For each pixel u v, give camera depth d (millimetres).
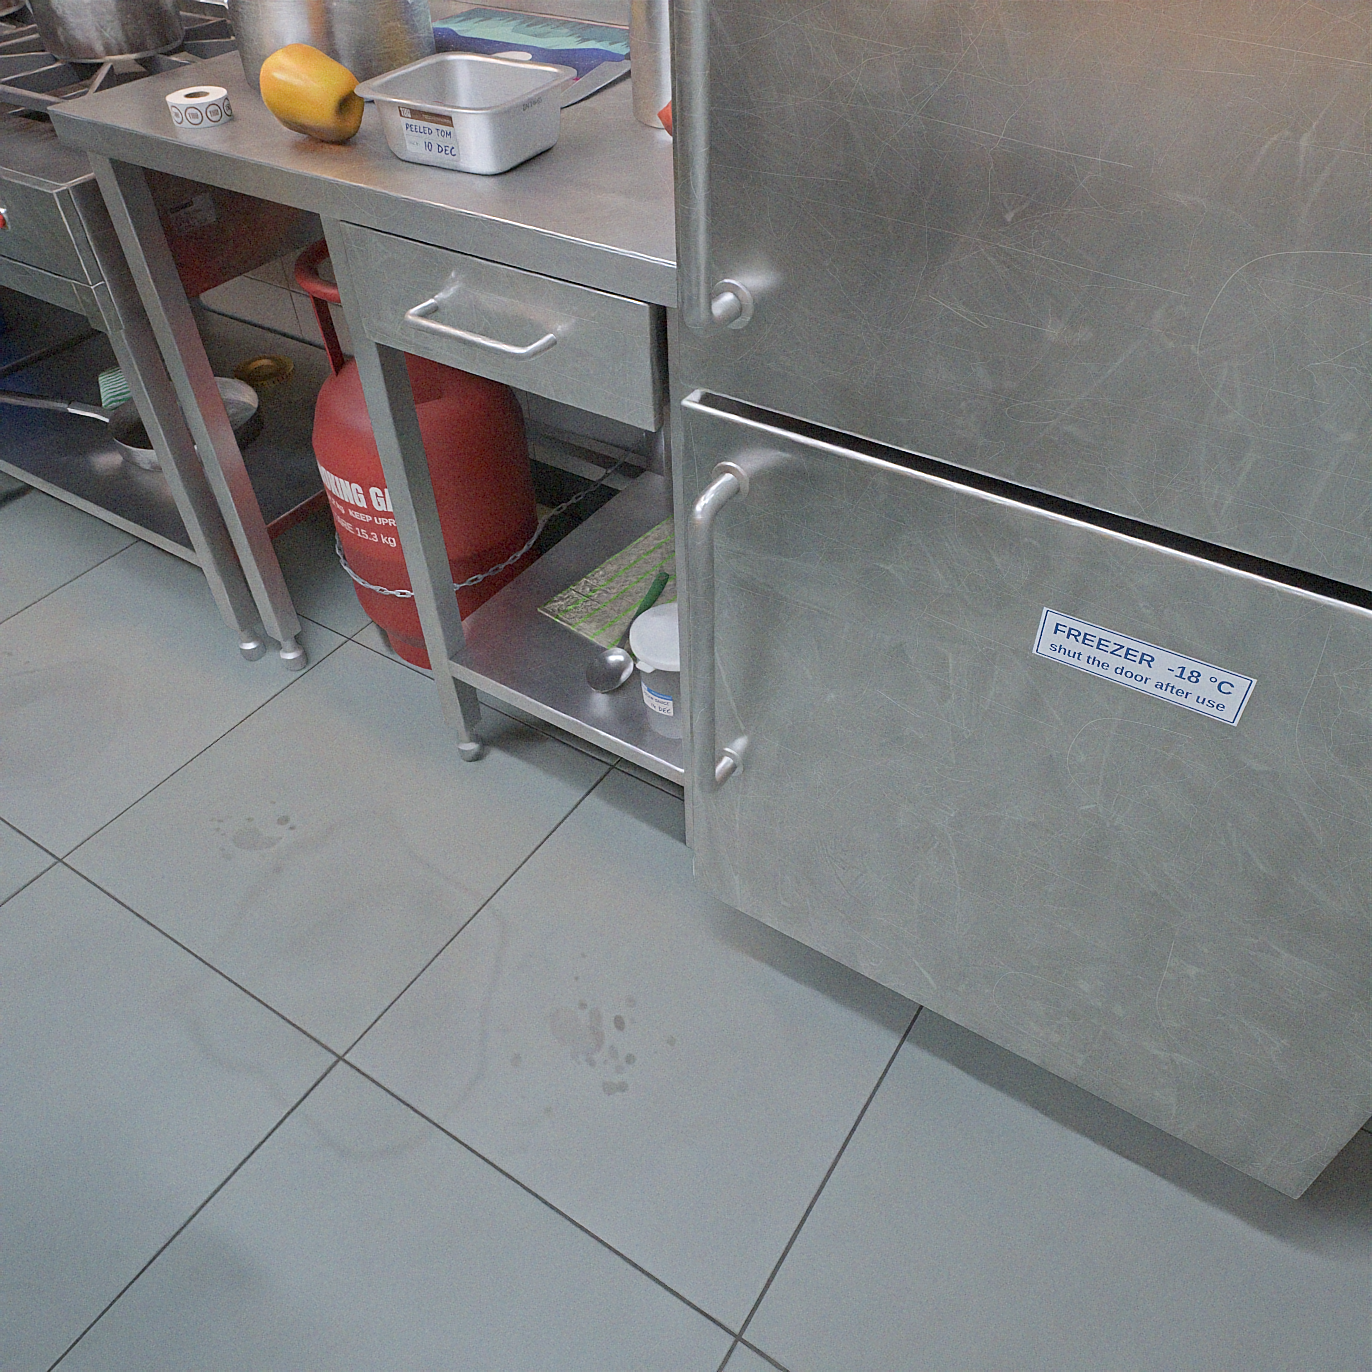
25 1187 1232
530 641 1553
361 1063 1332
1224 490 685
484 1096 1298
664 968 1418
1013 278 680
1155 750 834
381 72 1219
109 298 1410
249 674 1843
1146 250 628
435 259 1055
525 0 1516
